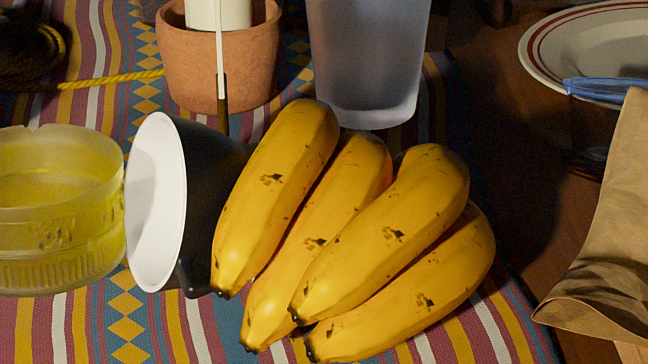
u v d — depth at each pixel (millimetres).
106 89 1100
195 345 816
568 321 815
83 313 848
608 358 787
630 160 891
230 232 757
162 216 861
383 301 756
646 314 806
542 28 1110
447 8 1061
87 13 1225
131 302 856
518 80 1078
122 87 1101
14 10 1211
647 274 836
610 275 829
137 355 810
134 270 841
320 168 789
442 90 1067
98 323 839
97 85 1106
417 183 769
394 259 748
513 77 1083
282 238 775
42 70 1122
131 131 1040
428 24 1069
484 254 796
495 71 1093
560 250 880
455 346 801
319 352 755
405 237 750
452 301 773
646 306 812
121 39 1177
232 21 1035
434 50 1085
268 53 1037
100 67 1133
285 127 790
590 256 867
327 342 754
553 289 827
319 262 746
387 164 812
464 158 979
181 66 1037
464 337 808
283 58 1130
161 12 1057
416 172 780
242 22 1040
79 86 1100
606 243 872
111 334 829
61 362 808
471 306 833
